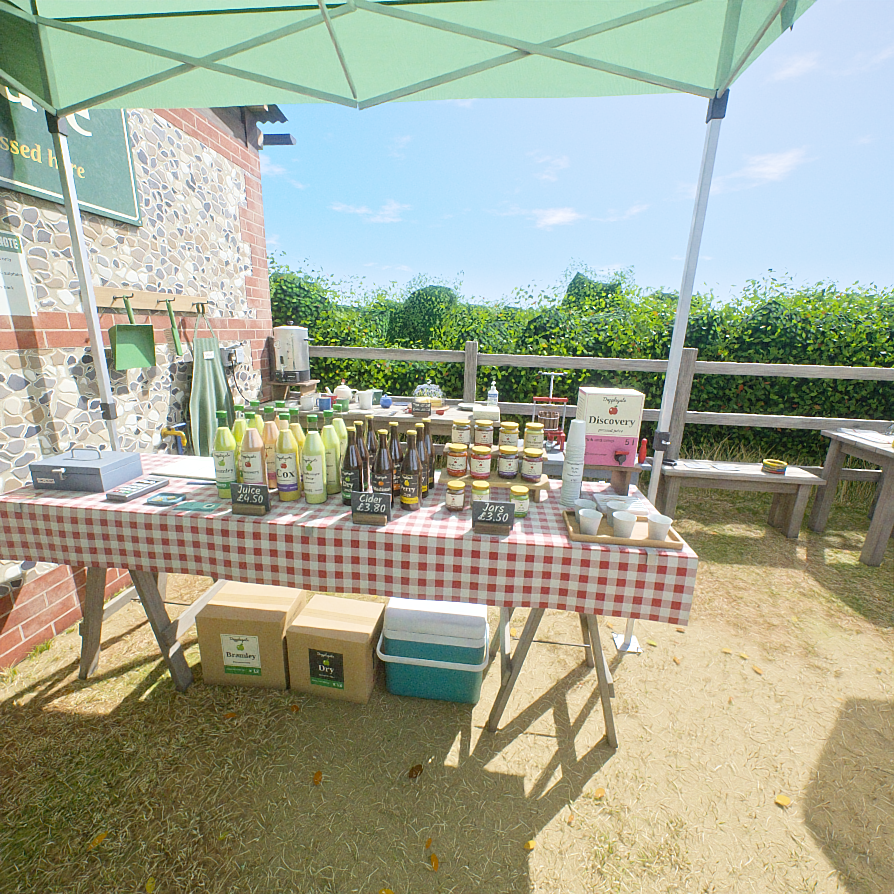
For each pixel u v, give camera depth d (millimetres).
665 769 1361
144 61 1545
